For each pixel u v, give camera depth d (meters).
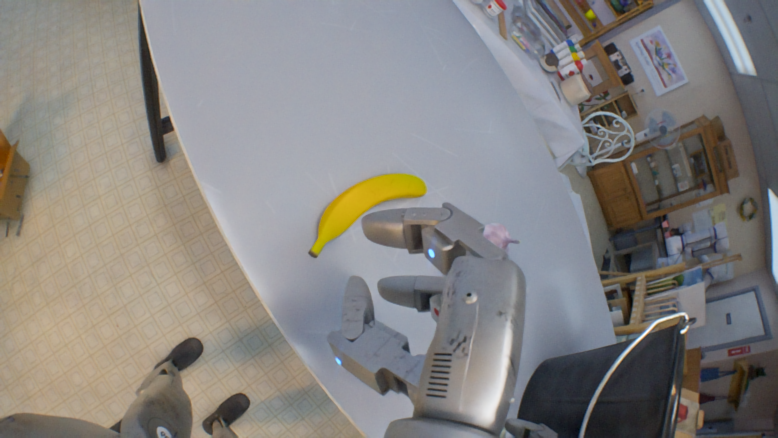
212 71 0.289
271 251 0.283
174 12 0.271
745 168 1.672
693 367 1.298
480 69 0.616
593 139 3.183
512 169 0.563
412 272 0.368
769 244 1.459
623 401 0.259
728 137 1.760
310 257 0.304
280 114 0.326
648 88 2.373
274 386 0.898
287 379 0.931
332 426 0.954
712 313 2.053
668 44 1.920
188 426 0.301
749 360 1.204
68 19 0.642
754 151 1.489
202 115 0.274
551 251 0.575
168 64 0.259
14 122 0.491
